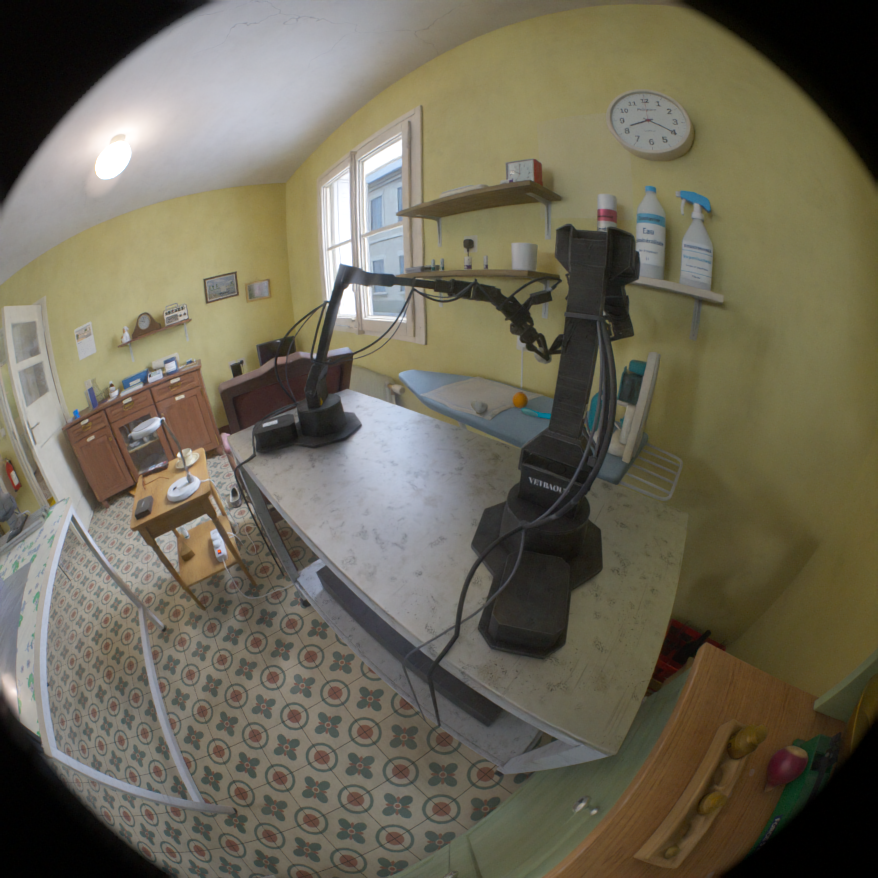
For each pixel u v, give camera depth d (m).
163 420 0.848
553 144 0.636
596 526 0.476
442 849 0.335
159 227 1.431
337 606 1.042
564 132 0.585
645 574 0.388
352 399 1.017
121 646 0.758
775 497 0.555
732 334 0.549
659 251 0.551
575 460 0.363
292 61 0.443
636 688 0.243
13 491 0.773
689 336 0.650
